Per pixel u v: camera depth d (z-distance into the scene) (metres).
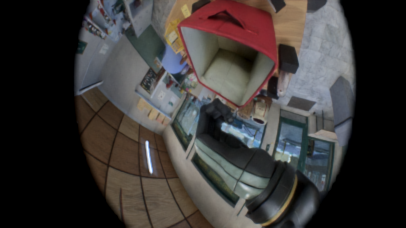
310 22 0.303
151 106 2.566
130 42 1.644
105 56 0.772
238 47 0.416
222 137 0.161
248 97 0.262
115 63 1.251
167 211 0.545
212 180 1.649
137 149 1.284
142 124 2.369
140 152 1.314
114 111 1.154
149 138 2.204
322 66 0.375
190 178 1.629
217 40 0.434
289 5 0.134
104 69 0.851
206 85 0.397
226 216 0.741
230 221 0.629
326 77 0.354
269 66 0.135
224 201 1.004
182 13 0.445
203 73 0.422
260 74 0.194
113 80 1.243
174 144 2.596
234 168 0.050
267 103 1.478
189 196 1.281
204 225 0.593
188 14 0.431
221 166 0.063
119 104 1.496
